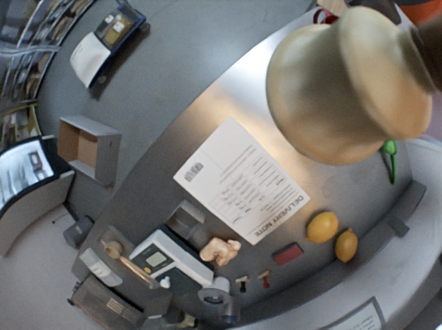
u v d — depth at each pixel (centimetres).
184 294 39.7
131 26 84.2
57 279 74.6
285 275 47.2
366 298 24.9
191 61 108.9
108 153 115.8
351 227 41.4
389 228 34.9
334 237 42.5
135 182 41.4
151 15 97.5
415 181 34.0
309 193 39.2
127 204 43.5
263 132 36.2
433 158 28.0
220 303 42.7
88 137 128.3
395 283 19.4
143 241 43.1
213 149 37.7
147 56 108.4
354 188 38.1
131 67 111.0
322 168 37.4
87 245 51.7
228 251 40.9
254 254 45.1
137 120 122.5
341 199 39.2
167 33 102.8
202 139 37.4
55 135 130.9
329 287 37.7
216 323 52.8
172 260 37.3
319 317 31.6
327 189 38.7
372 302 21.5
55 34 65.3
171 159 39.1
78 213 155.7
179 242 42.6
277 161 37.7
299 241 43.2
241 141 36.9
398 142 33.5
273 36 30.3
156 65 110.4
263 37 100.9
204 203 41.3
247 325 45.1
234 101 34.9
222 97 34.8
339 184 38.1
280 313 41.7
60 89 116.2
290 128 7.5
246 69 32.9
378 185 37.4
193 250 46.0
